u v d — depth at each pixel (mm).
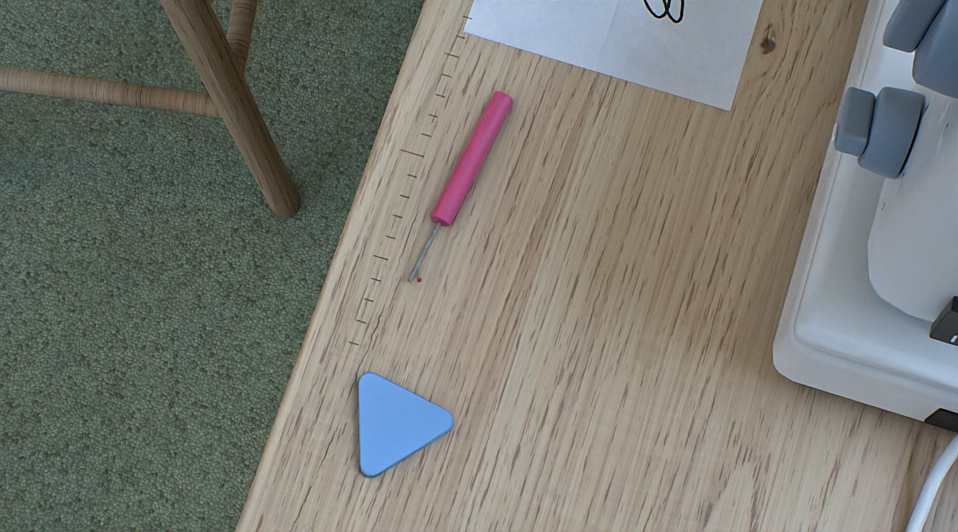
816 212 685
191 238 1513
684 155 738
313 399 708
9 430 1465
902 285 596
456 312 718
